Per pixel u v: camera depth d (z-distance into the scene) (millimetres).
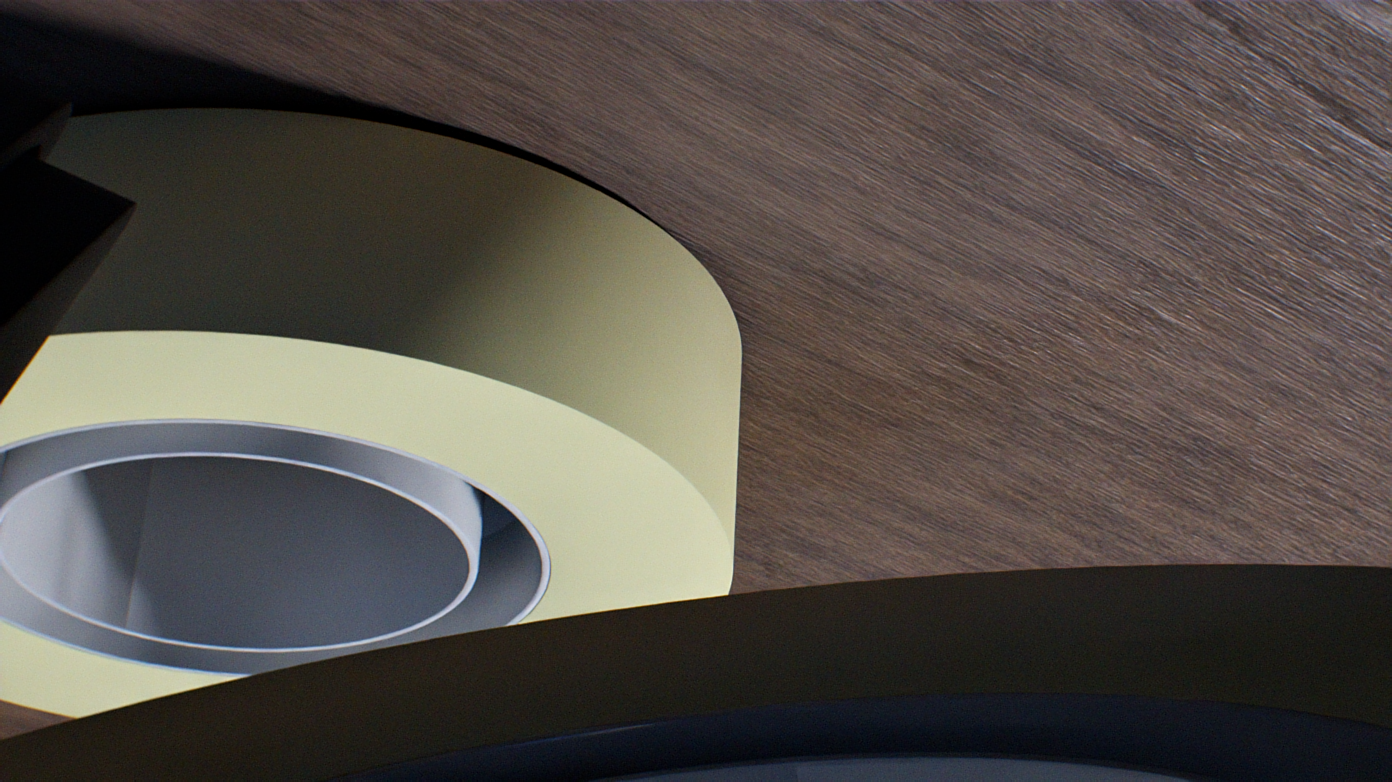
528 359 201
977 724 84
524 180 209
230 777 85
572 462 207
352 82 205
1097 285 223
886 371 232
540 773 85
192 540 232
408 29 201
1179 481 244
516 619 223
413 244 202
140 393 200
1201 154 210
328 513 234
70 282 62
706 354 216
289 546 233
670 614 94
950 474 243
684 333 214
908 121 208
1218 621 87
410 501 232
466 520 215
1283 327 227
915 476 243
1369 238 218
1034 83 205
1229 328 227
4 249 58
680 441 209
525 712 87
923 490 245
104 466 231
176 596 229
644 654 91
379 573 229
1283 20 199
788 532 250
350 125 206
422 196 204
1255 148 210
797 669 88
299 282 198
